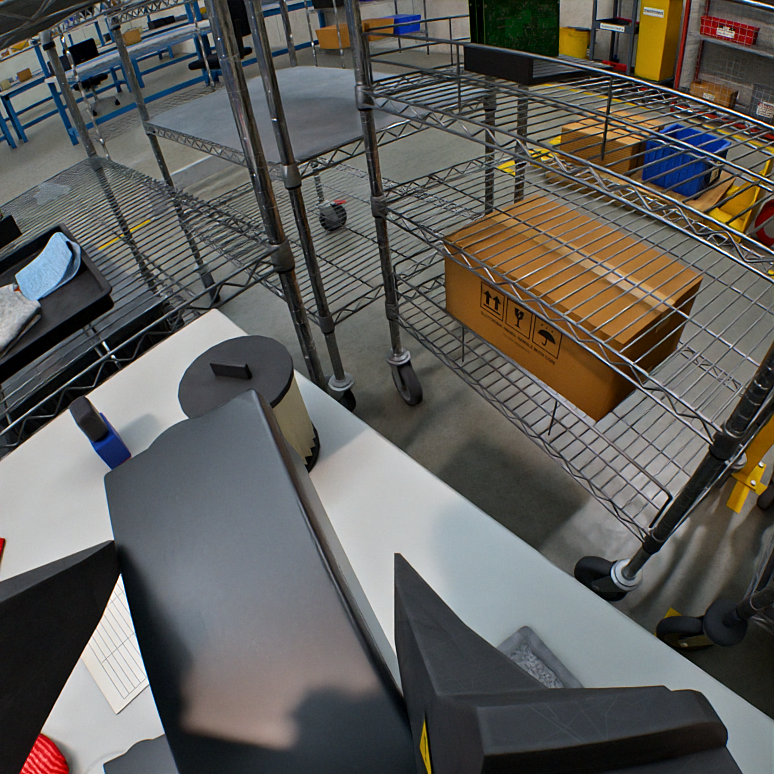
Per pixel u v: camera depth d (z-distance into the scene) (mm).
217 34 438
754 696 752
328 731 89
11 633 79
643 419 1244
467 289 997
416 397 1290
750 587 682
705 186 1820
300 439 344
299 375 425
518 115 1015
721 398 1257
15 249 757
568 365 856
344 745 87
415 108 968
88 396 440
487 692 63
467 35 4287
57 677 90
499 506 1131
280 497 119
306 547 111
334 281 1794
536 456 1210
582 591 278
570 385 881
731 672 796
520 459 1210
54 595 93
